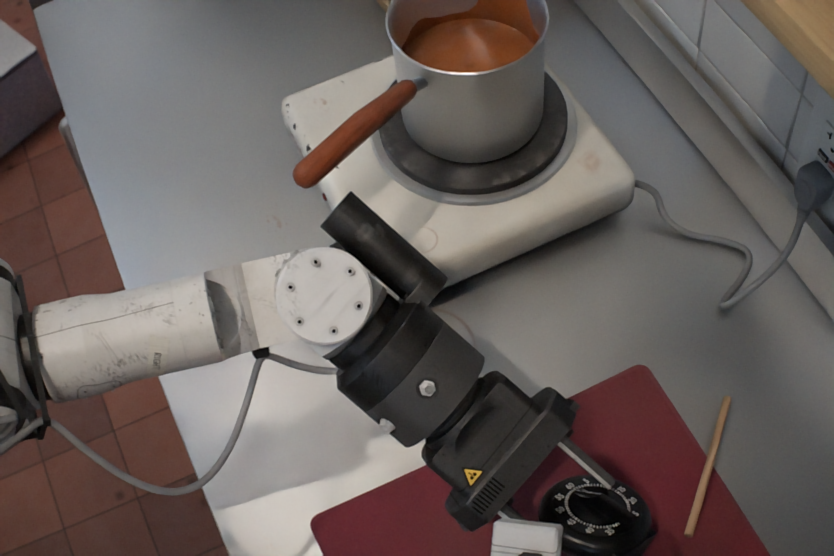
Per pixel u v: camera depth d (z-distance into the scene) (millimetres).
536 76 995
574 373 1011
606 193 1050
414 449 981
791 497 921
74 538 1909
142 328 749
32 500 1958
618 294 1055
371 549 927
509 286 1070
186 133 1219
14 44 2376
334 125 1115
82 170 1544
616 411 982
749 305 1035
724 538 903
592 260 1080
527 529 582
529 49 1044
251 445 995
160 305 755
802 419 962
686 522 915
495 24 1069
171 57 1292
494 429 790
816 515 908
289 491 967
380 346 761
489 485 788
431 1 1045
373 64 1162
